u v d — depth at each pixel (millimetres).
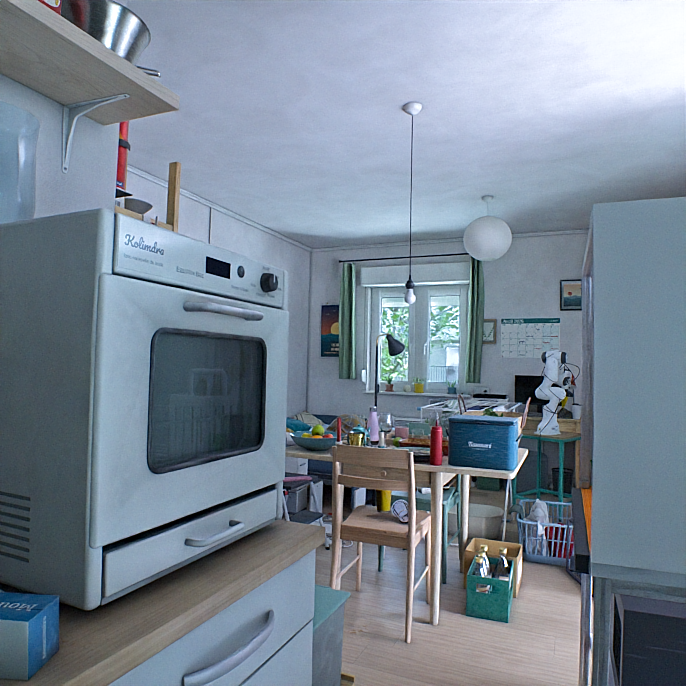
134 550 620
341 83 2721
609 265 1160
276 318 911
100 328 573
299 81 2709
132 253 617
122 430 599
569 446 5370
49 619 487
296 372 6358
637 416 1124
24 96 1002
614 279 1155
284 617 842
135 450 617
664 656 1365
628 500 1122
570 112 2951
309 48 2417
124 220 605
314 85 2746
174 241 682
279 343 920
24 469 608
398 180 4143
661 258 1120
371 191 4422
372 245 6329
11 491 616
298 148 3568
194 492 714
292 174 4064
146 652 542
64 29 833
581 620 1868
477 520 3638
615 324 1150
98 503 568
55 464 587
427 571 2620
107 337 580
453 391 5846
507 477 2269
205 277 741
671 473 1093
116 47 965
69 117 1088
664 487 1097
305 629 908
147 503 634
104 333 576
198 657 646
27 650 451
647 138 3239
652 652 1376
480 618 2472
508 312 5680
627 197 4368
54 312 599
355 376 6304
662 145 3330
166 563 669
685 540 1077
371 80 2685
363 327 6346
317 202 4756
